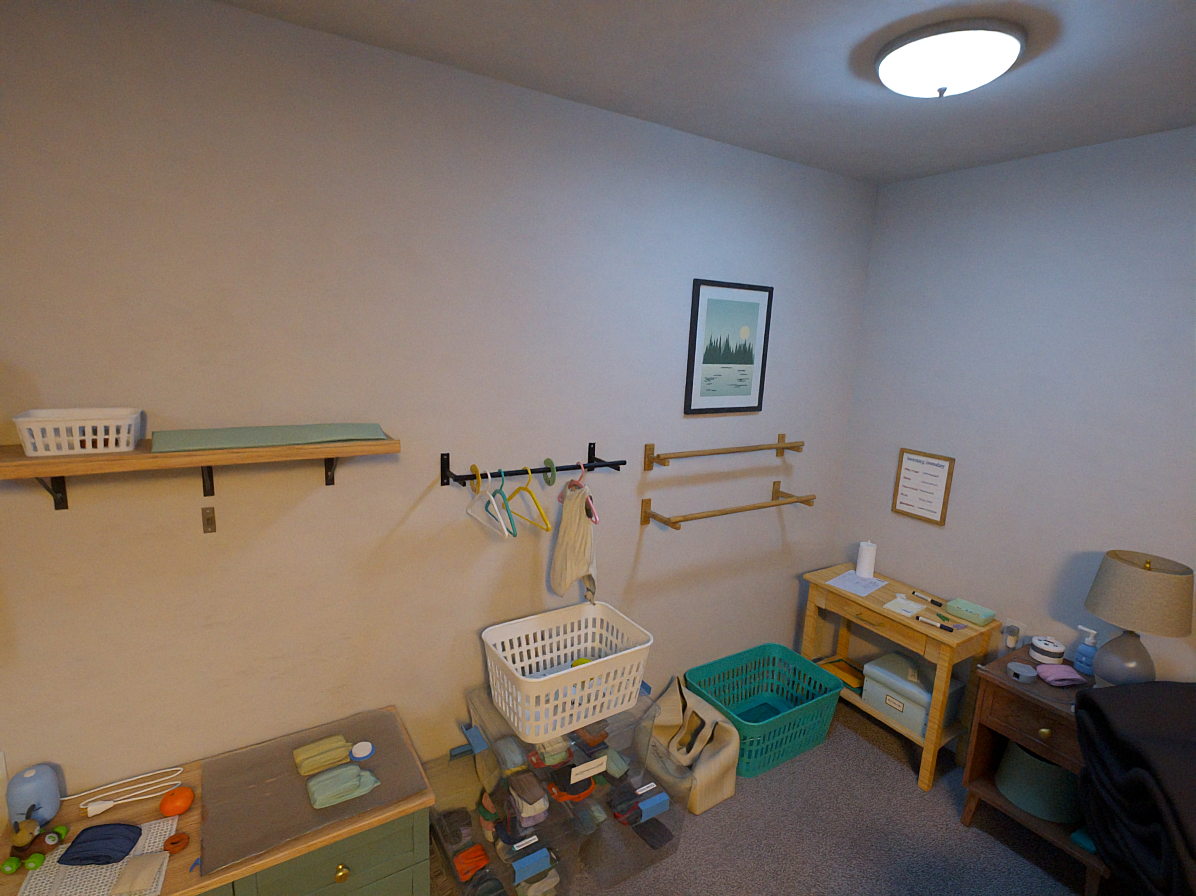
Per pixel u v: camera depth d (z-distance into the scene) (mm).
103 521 1456
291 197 1540
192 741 1651
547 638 2016
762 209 2399
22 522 1377
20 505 1370
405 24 1455
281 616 1714
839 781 2399
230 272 1500
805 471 2845
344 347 1672
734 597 2740
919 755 2572
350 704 1870
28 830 1313
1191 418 1902
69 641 1464
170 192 1409
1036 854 2096
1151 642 2020
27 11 1234
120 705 1545
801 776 2416
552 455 2092
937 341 2562
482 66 1672
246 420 1578
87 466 1225
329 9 1400
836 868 2003
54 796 1420
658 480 2370
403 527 1856
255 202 1501
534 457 2055
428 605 1948
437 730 2050
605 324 2108
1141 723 1423
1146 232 1966
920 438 2651
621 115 1993
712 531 2585
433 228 1740
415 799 1544
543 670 2016
